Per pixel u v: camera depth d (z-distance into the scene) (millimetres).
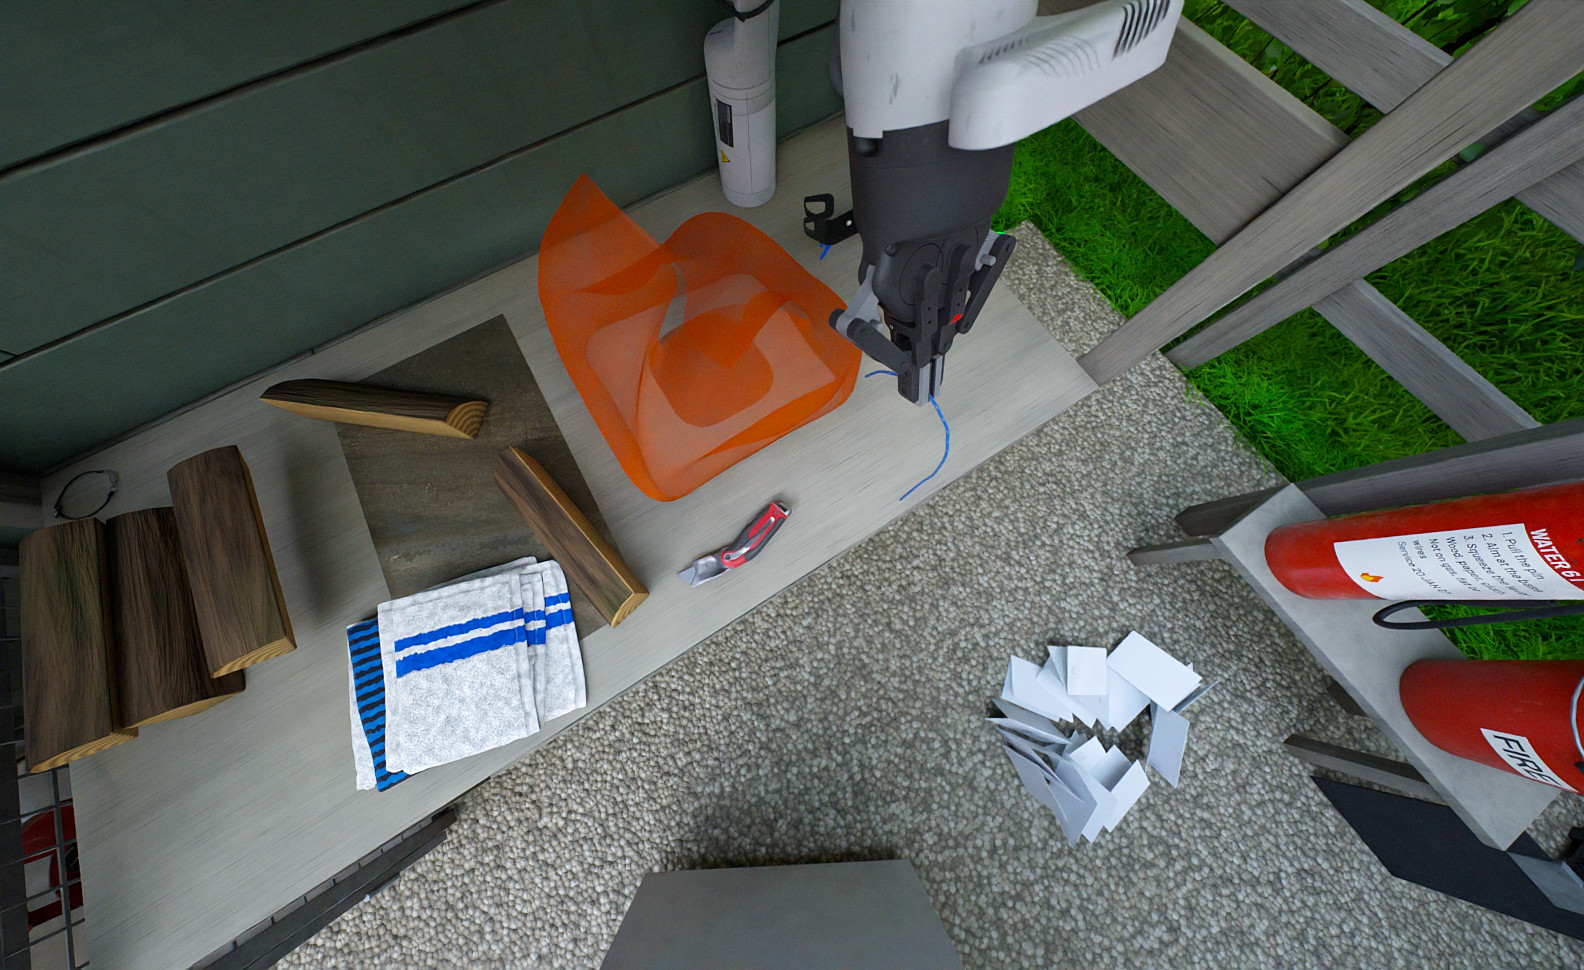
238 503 479
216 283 523
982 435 591
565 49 513
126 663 455
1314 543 829
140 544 498
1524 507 602
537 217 659
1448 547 660
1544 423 1309
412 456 585
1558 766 655
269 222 501
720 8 561
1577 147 715
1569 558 562
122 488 574
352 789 472
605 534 553
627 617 524
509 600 499
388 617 485
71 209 418
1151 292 1464
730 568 527
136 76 378
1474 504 653
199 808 468
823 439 590
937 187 182
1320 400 1346
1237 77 368
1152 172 451
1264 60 1795
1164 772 1007
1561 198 785
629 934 784
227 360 597
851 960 706
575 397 611
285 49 408
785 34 628
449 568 541
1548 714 658
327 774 477
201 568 456
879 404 605
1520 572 603
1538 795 782
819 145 751
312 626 522
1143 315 515
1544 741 661
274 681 504
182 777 476
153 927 438
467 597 486
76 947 959
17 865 531
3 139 369
